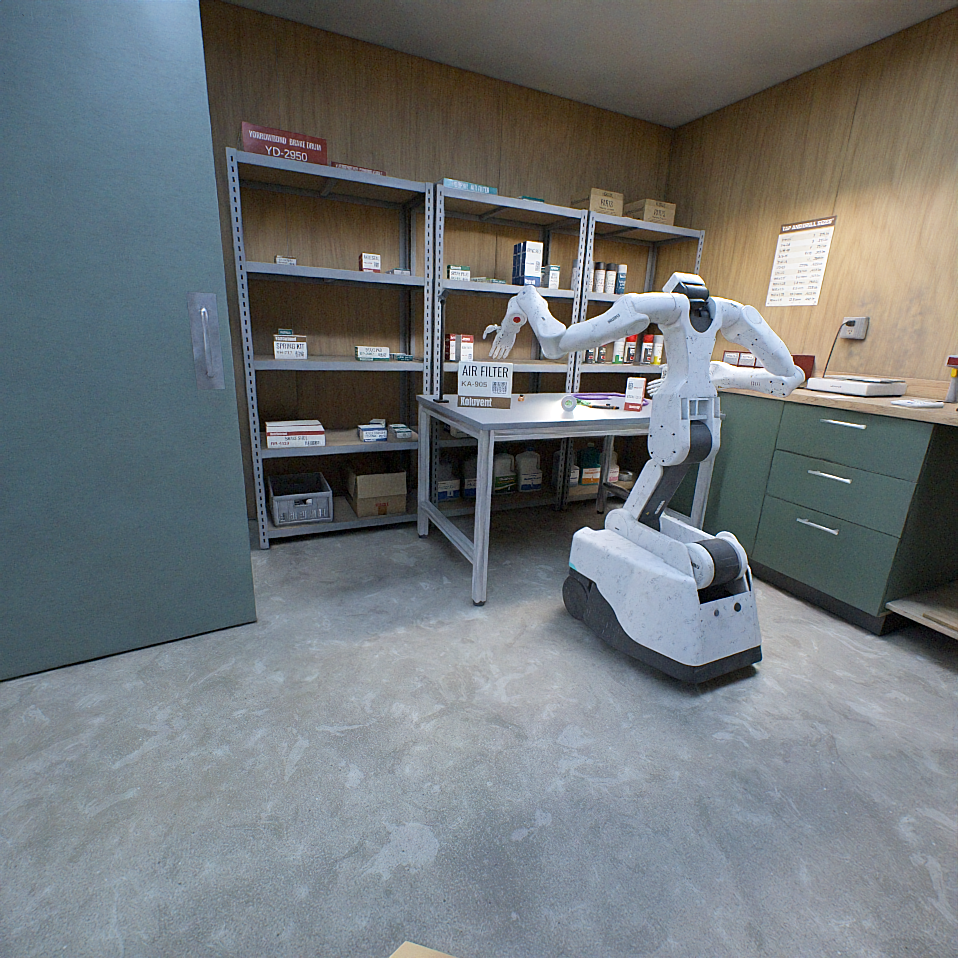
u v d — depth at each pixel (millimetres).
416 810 1220
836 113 2518
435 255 2537
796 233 2739
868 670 1829
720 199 3146
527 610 2121
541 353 3452
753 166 2933
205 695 1560
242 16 2311
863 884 1098
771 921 1020
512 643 1891
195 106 1447
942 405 1898
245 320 2255
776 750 1450
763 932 1000
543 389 3545
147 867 1067
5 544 1485
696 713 1579
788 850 1165
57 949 923
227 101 2372
